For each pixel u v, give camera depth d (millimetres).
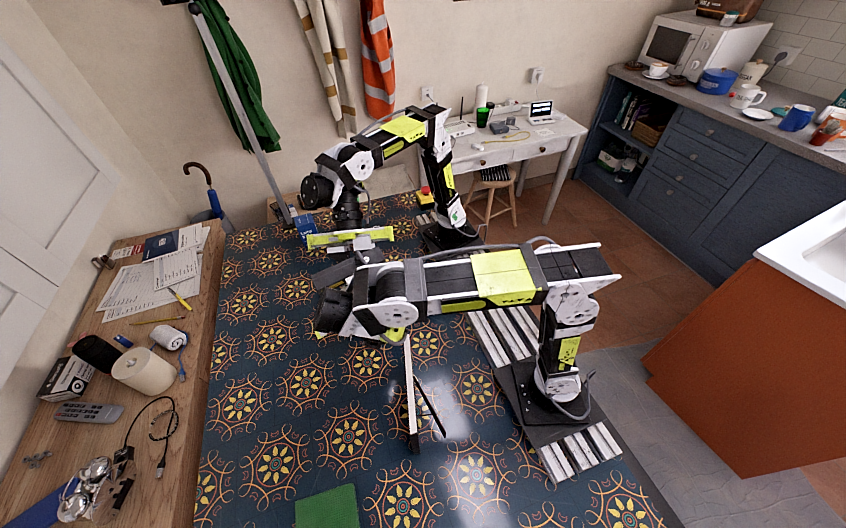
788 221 1532
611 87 2259
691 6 2091
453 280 402
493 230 2441
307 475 688
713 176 1779
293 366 859
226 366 867
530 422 684
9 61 830
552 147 1934
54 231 835
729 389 1247
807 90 1752
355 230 647
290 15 1492
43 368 924
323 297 423
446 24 1720
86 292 1135
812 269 946
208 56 1391
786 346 1033
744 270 1071
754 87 1619
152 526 678
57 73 1275
